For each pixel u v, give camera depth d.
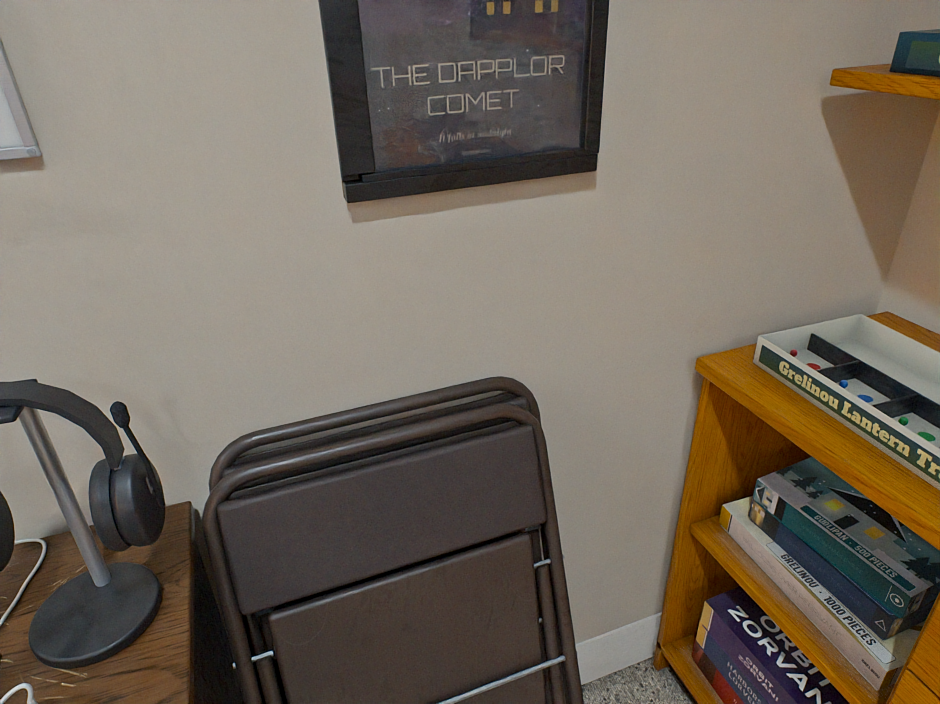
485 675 0.938
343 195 0.734
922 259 1.089
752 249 1.006
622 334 0.988
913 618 0.916
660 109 0.835
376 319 0.824
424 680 0.903
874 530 0.972
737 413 1.098
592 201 0.861
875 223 1.081
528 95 0.752
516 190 0.813
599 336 0.973
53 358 0.703
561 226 0.861
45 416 0.728
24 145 0.597
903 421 0.813
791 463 1.226
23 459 0.741
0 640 0.649
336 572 0.823
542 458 0.917
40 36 0.575
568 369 0.981
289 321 0.782
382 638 0.862
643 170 0.868
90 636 0.634
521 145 0.777
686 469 1.198
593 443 1.075
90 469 0.776
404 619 0.867
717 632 1.196
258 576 0.791
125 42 0.599
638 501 1.190
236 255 0.724
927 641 0.730
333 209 0.740
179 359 0.754
